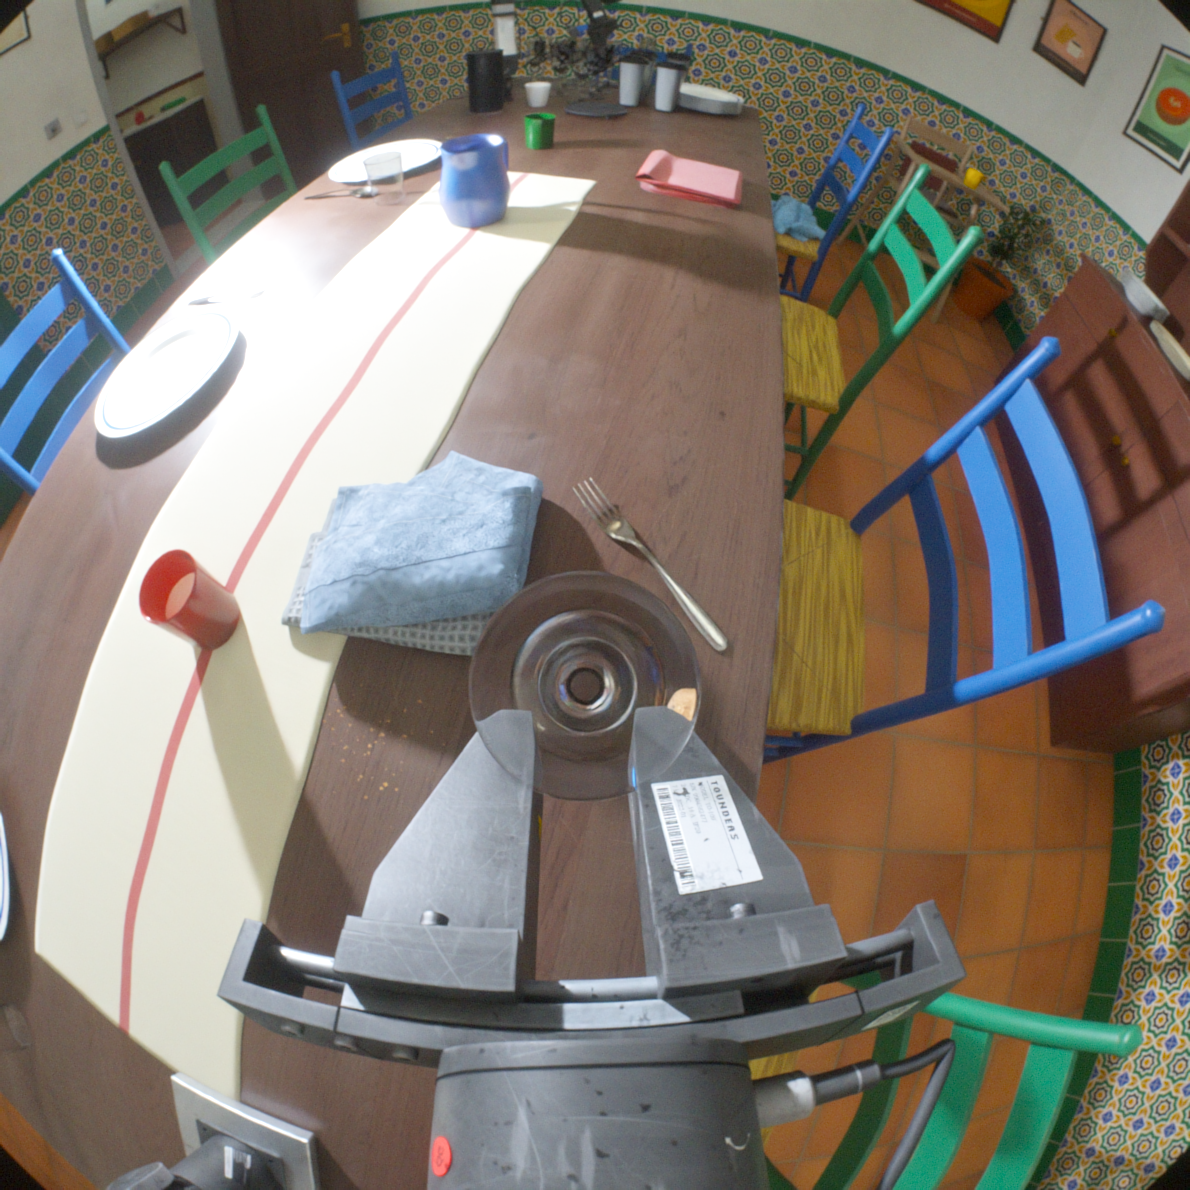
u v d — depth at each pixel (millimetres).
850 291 1039
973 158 1504
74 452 465
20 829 268
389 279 608
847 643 755
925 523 664
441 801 115
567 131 931
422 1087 253
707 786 118
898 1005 66
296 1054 249
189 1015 241
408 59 1637
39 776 299
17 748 303
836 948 72
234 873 308
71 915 248
